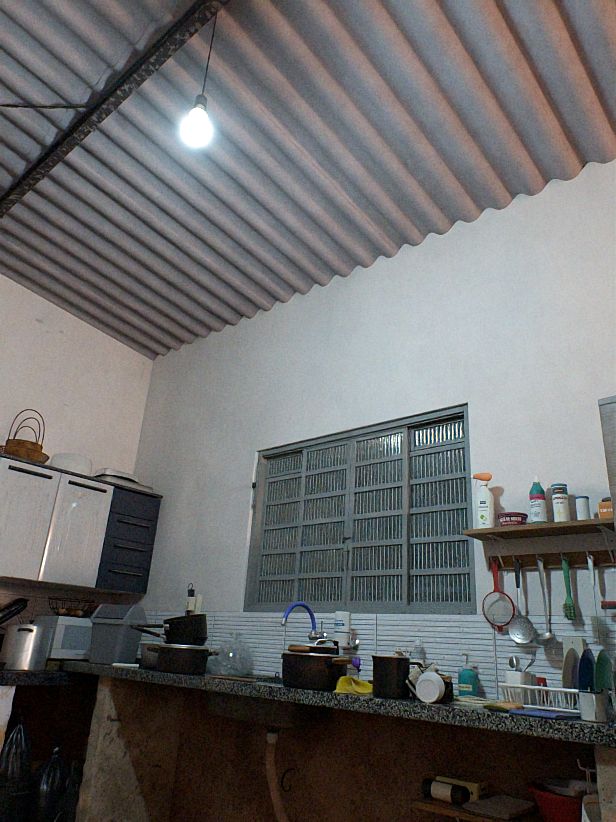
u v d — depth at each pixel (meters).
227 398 4.276
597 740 1.655
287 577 3.447
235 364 4.346
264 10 2.441
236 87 2.763
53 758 3.700
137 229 3.722
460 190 3.137
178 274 4.107
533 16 2.325
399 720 2.639
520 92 2.598
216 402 4.350
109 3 2.508
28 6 2.590
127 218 3.664
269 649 3.261
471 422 2.891
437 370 3.126
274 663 3.206
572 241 2.846
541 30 2.366
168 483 4.421
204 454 4.241
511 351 2.872
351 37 2.516
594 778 2.095
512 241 3.076
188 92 2.813
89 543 3.911
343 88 2.732
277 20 2.477
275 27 2.494
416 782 2.502
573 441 2.534
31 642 3.457
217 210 3.507
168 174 3.292
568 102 2.635
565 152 2.841
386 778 2.592
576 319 2.704
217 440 4.193
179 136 3.102
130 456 4.812
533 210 3.052
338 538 3.267
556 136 2.772
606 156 2.827
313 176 3.154
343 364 3.605
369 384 3.412
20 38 2.730
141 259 3.963
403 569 2.926
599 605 2.266
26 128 3.133
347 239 3.554
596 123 2.688
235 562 3.670
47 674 3.426
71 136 3.000
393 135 2.927
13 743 3.420
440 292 3.284
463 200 3.179
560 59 2.455
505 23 2.389
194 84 2.792
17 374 4.256
